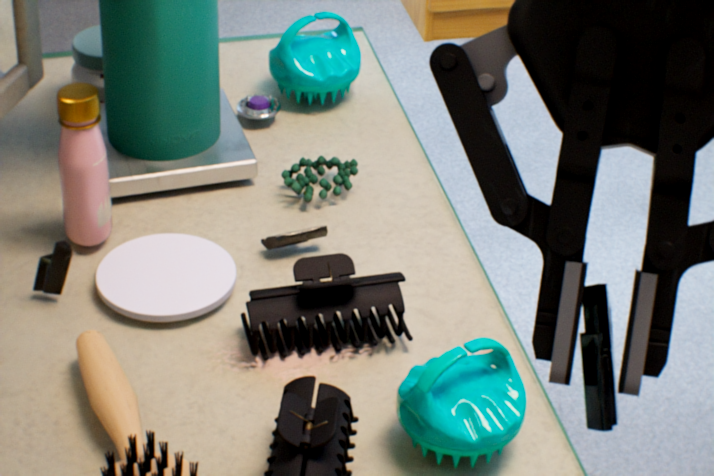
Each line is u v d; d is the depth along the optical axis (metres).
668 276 0.456
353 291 1.012
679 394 2.179
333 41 1.302
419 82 2.952
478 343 0.912
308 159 1.202
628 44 0.453
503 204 0.458
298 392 0.927
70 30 3.112
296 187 1.159
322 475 0.866
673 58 0.442
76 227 1.101
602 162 2.717
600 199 2.614
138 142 1.174
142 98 1.151
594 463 2.053
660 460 2.060
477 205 2.588
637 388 0.454
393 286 1.018
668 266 0.451
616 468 2.045
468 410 0.908
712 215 2.580
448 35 3.106
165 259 1.089
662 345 0.456
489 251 2.474
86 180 1.077
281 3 3.237
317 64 1.279
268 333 1.022
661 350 0.456
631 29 0.453
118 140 1.186
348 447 0.922
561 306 0.457
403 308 1.012
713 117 0.449
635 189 2.644
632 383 0.454
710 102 0.449
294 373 0.994
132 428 0.920
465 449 0.901
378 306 1.009
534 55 0.458
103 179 1.089
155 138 1.169
